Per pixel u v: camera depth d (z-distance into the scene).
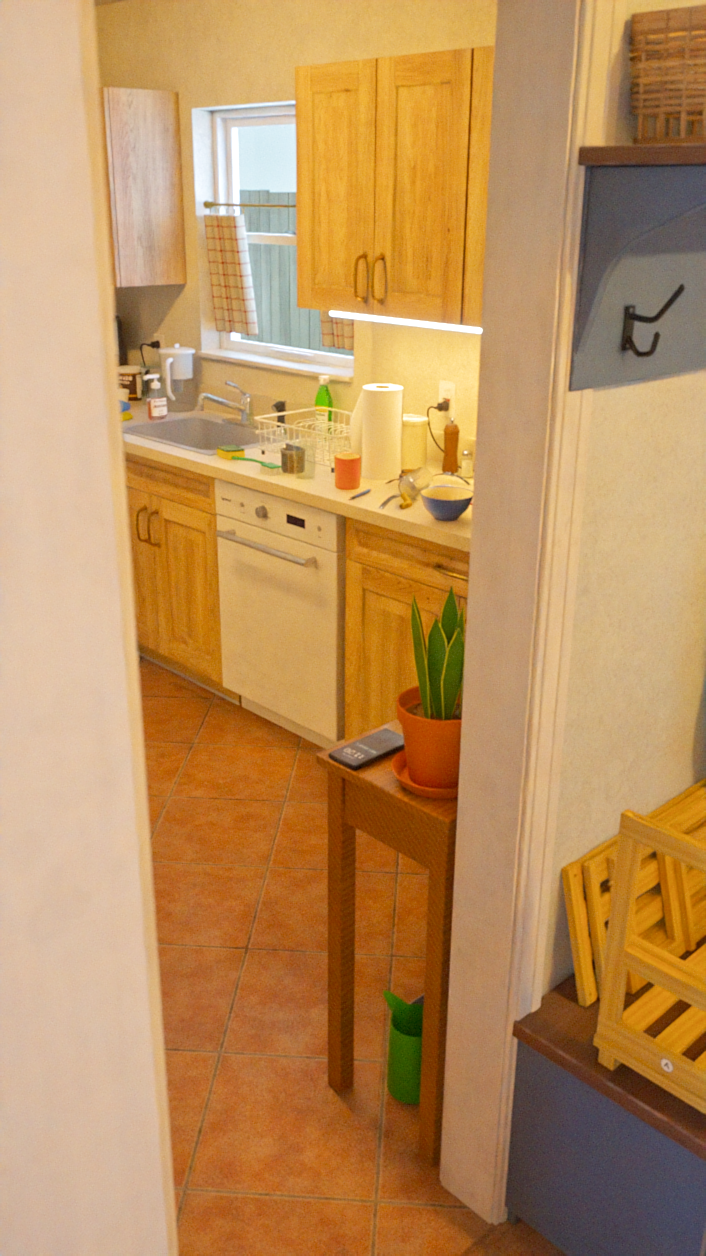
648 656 1.858
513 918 1.780
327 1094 2.307
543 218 1.415
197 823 3.294
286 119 4.067
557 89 1.356
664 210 1.318
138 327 4.834
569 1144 1.841
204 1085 2.327
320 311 4.055
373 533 3.218
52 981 0.560
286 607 3.569
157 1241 0.672
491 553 1.618
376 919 2.867
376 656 3.342
